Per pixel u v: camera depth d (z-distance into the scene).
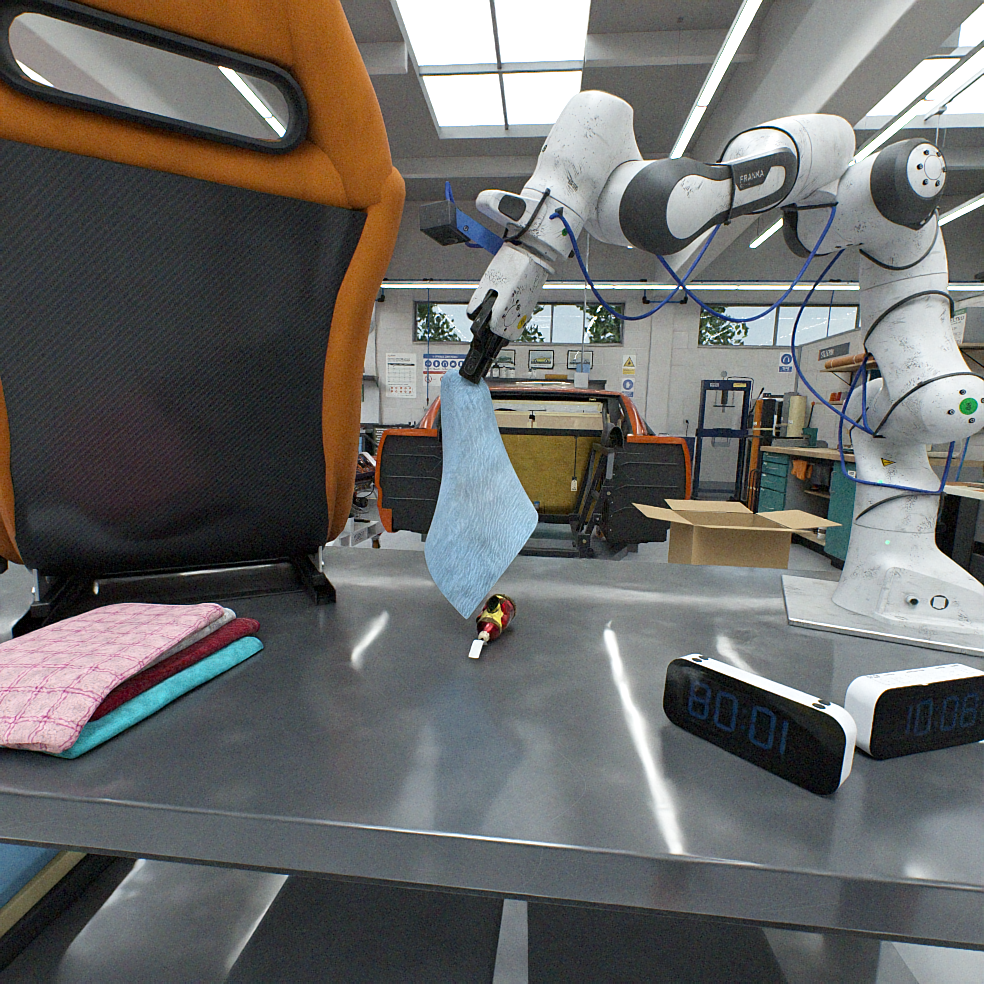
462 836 0.399
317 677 0.634
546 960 0.936
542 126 6.261
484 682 0.633
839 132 0.728
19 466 0.679
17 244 0.569
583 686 0.630
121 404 0.691
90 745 0.479
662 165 0.593
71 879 1.024
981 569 3.656
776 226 5.793
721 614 0.886
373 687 0.614
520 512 0.717
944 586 0.821
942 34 2.607
